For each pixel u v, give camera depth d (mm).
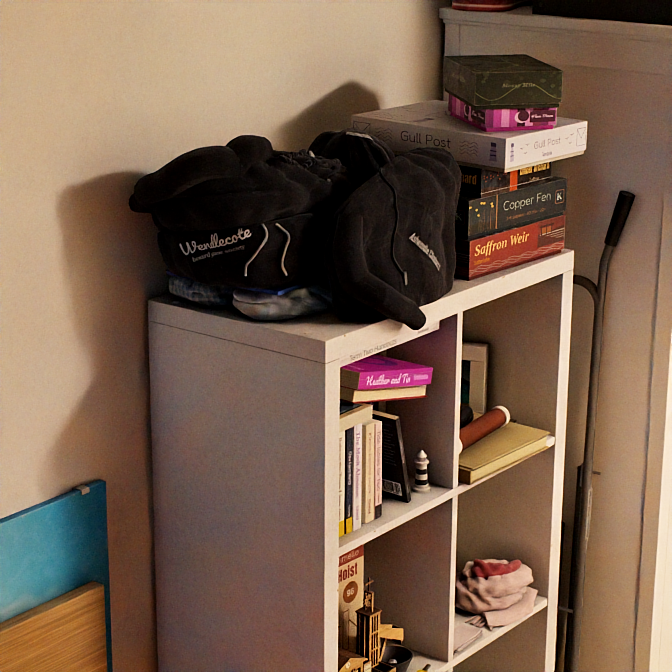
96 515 2952
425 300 2923
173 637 3119
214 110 3027
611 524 3537
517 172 3128
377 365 2980
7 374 2756
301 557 2870
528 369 3388
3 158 2664
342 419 2838
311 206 2833
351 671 3055
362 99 3359
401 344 3117
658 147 3272
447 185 2937
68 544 2911
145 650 3153
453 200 2973
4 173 2672
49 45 2695
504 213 3122
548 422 3387
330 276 2794
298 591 2893
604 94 3318
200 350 2906
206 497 2980
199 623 3066
